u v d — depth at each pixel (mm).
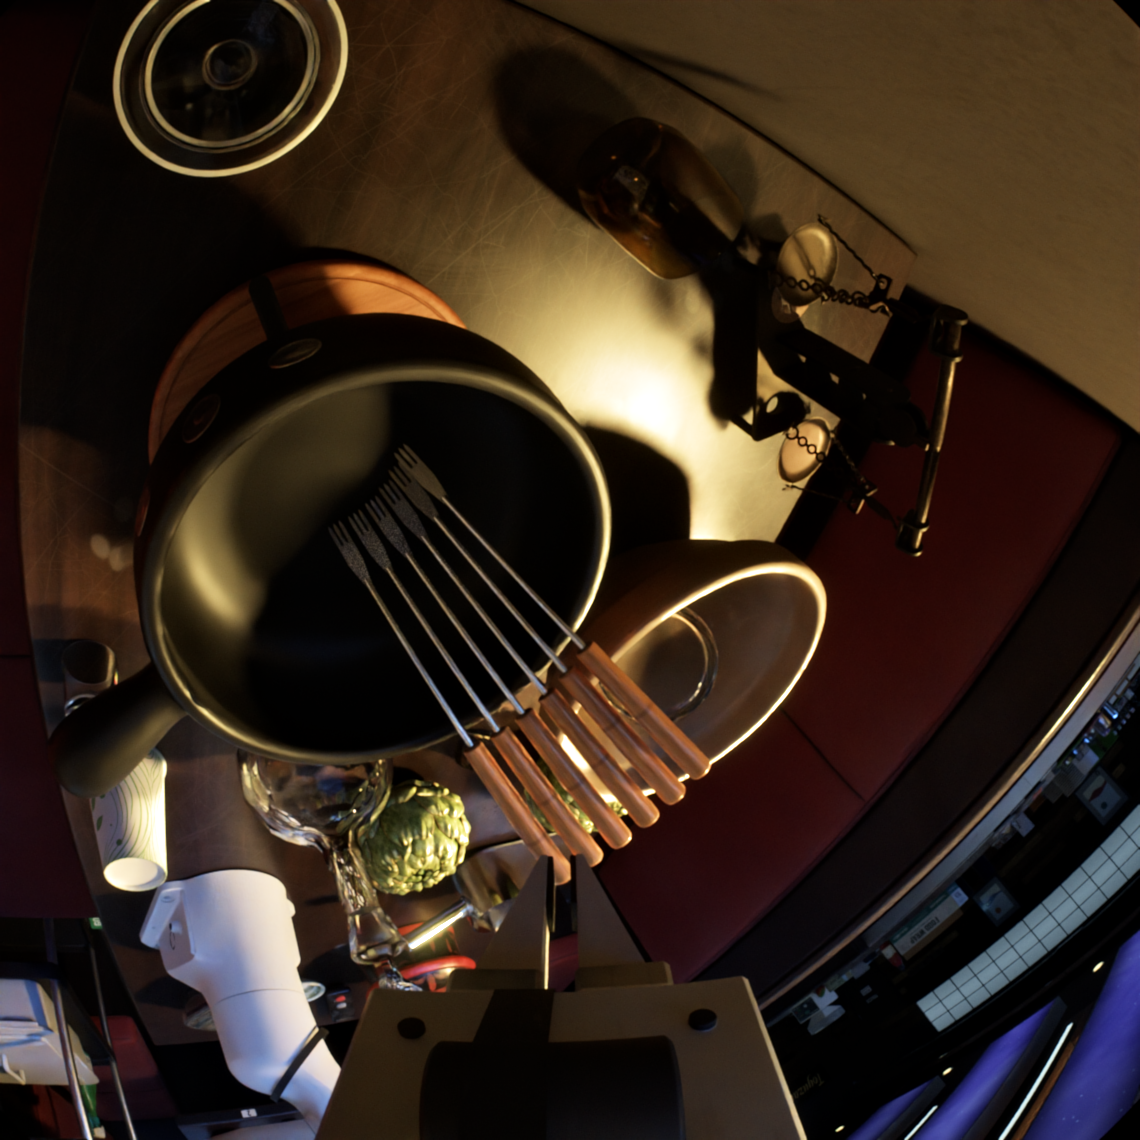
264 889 643
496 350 276
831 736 1102
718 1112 92
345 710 376
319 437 323
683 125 390
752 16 212
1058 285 355
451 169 348
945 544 945
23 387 291
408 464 358
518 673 375
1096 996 3603
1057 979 5138
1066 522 784
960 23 132
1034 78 136
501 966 157
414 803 618
